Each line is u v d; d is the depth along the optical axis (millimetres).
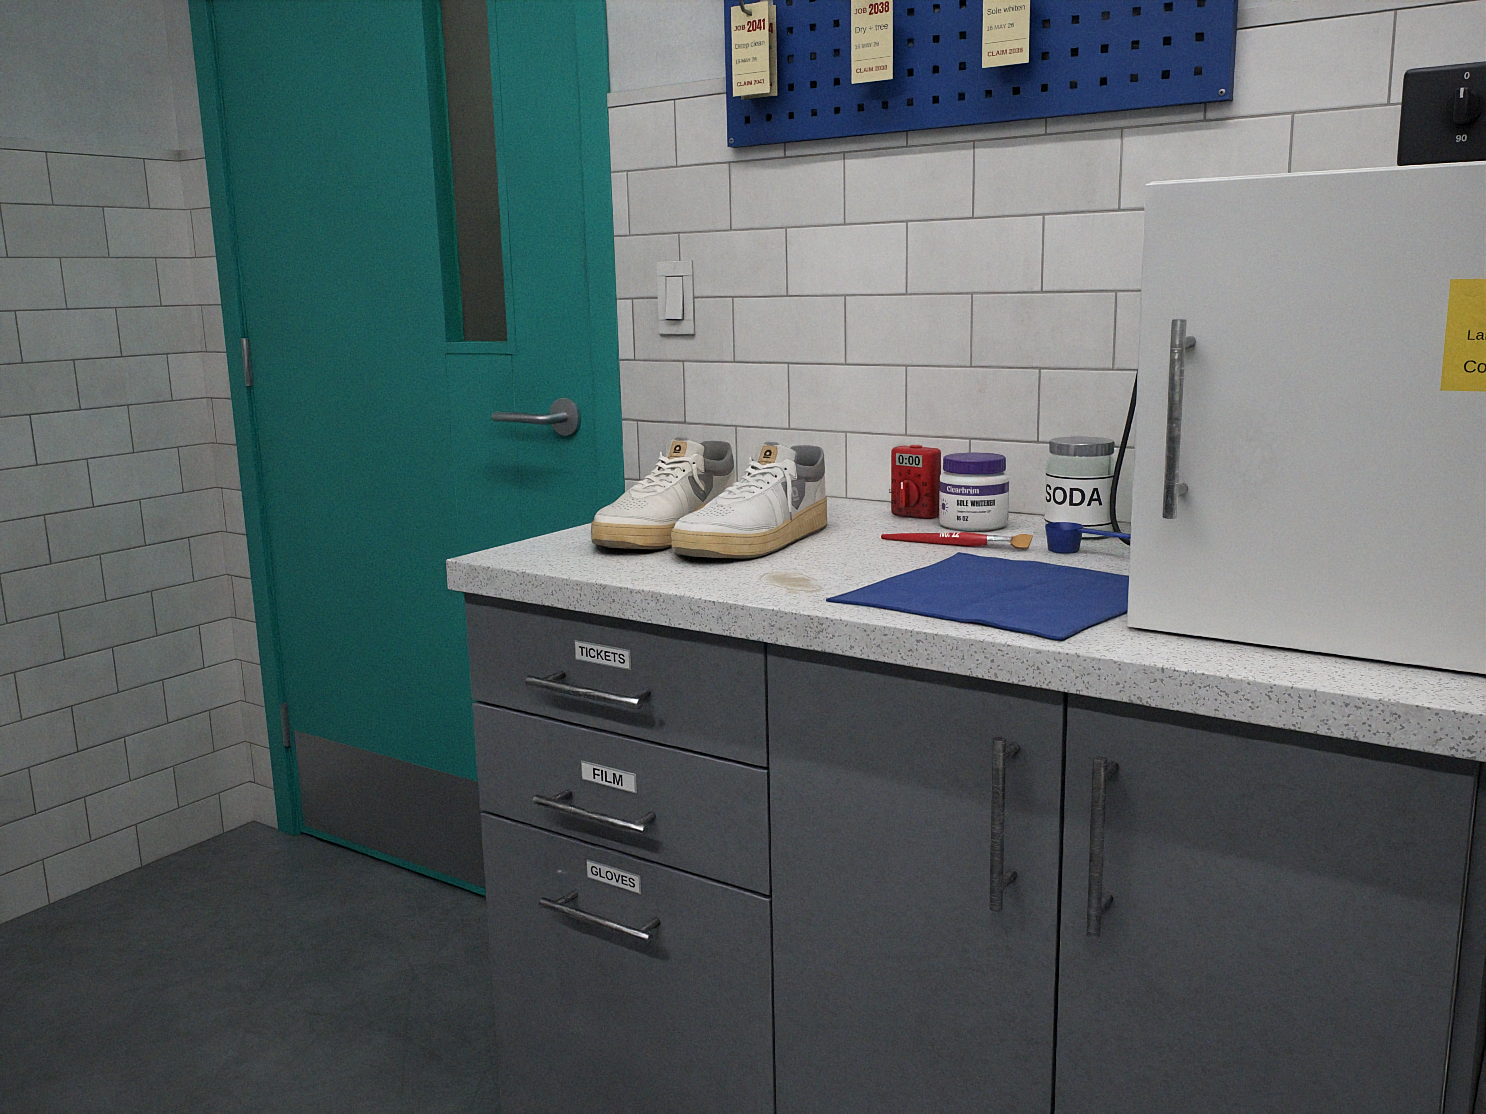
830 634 1238
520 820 1584
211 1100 1953
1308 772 1030
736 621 1301
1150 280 1093
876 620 1217
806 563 1468
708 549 1462
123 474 2635
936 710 1216
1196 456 1099
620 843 1492
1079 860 1160
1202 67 1489
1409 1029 1023
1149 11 1510
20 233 2419
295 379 2599
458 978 2282
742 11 1751
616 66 1998
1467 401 975
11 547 2463
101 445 2591
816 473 1628
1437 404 987
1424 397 991
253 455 2711
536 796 1501
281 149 2489
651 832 1460
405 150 2297
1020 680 1132
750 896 1393
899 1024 1311
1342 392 1024
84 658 2606
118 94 2556
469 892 2606
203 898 2607
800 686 1301
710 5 1882
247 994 2246
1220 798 1075
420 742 2591
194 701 2824
